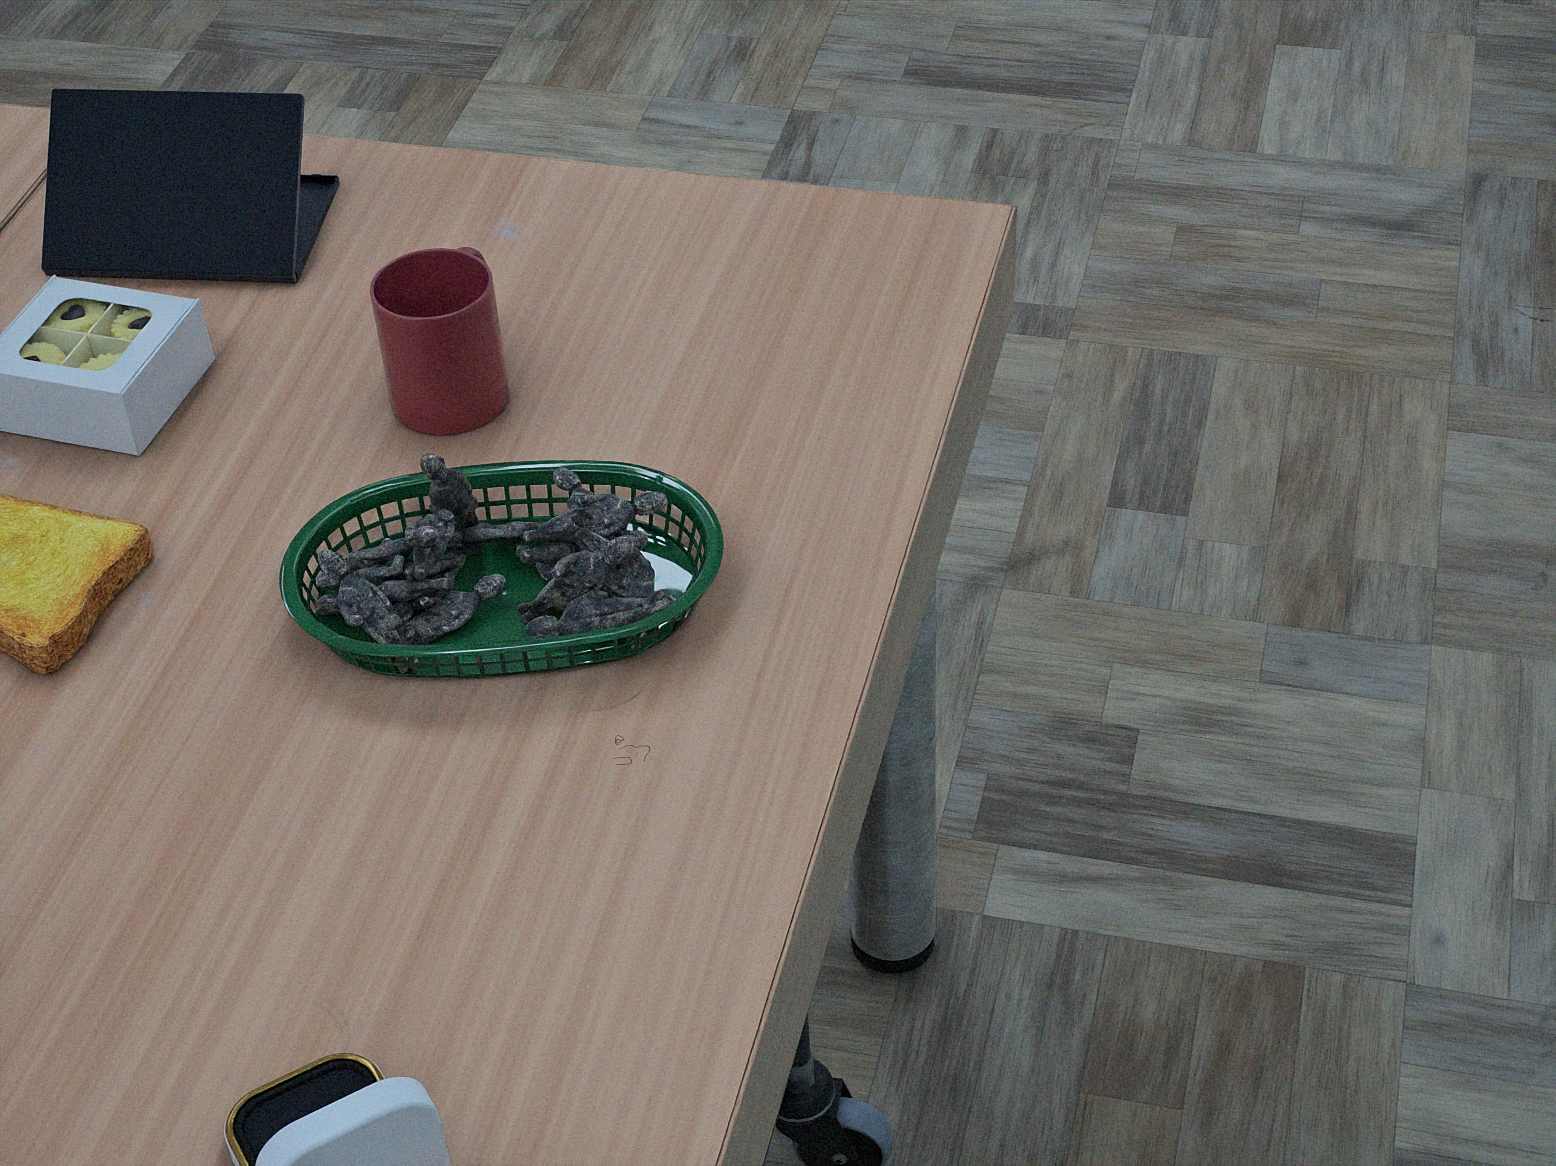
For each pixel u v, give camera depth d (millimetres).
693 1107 1242
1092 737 2494
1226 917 2314
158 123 1794
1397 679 2536
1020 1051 2210
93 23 3662
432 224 1839
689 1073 1257
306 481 1622
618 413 1661
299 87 3501
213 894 1360
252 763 1433
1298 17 3526
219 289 1788
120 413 1625
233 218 1785
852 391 1668
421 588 1496
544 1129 1236
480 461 1629
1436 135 3284
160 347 1649
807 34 3550
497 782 1413
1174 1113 2154
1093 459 2817
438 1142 1145
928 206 1828
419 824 1392
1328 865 2356
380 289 1630
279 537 1581
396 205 1860
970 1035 2226
